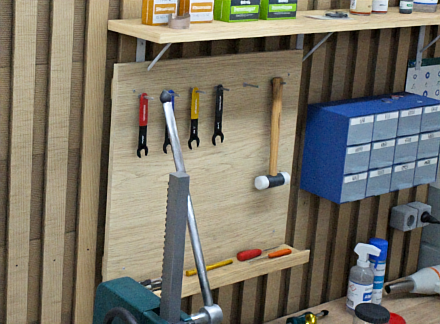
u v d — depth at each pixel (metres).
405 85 2.626
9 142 1.858
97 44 1.925
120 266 2.043
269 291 2.430
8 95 1.837
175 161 1.568
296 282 2.490
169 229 1.388
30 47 1.828
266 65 2.190
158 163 2.047
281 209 2.332
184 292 2.050
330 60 2.407
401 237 2.747
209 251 2.205
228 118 2.150
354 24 2.105
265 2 2.049
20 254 1.918
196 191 2.137
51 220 1.948
